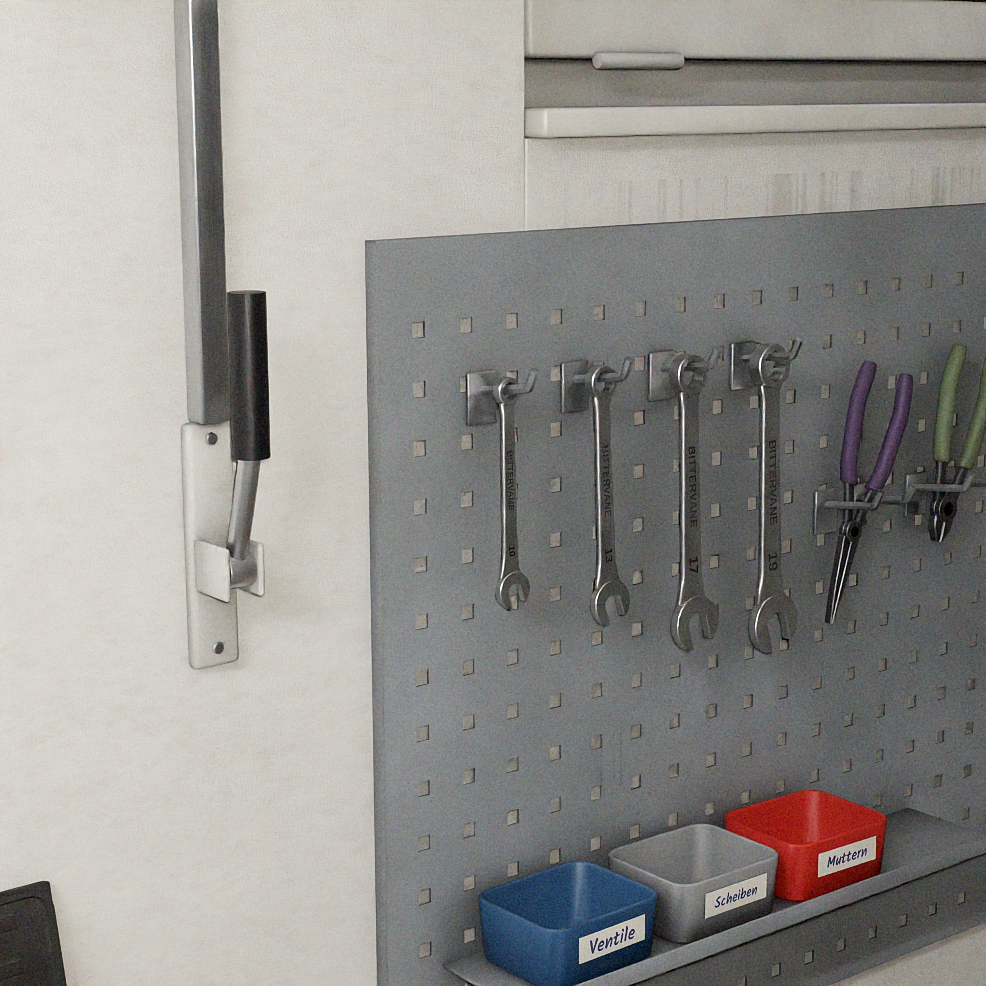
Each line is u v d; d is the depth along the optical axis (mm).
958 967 1755
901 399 1533
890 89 1664
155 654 1198
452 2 1261
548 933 1299
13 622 1137
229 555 1166
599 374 1325
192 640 1203
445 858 1347
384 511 1271
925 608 1628
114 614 1177
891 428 1534
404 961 1338
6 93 1086
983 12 1673
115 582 1174
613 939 1328
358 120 1231
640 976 1338
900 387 1534
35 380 1123
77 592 1159
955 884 1710
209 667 1224
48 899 1163
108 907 1205
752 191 1452
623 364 1309
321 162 1219
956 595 1650
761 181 1456
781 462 1494
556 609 1376
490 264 1294
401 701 1303
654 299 1389
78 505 1151
